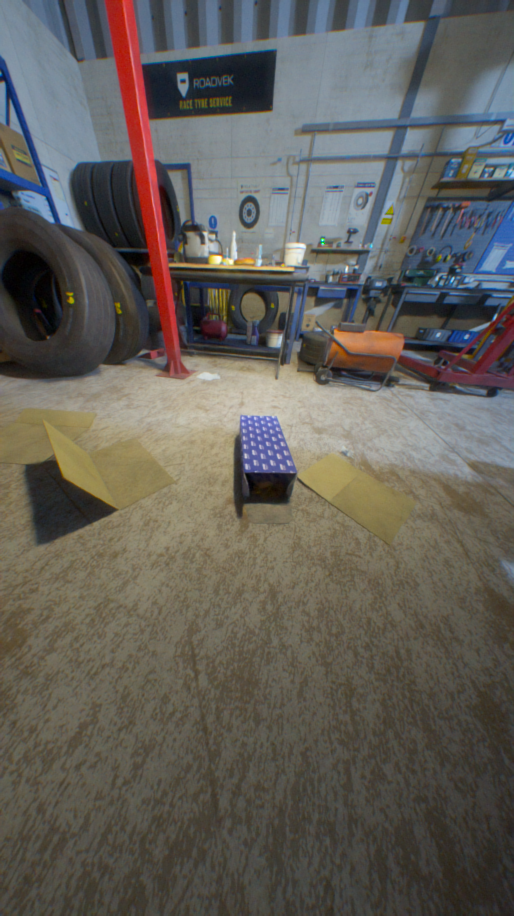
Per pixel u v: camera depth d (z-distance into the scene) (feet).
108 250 5.503
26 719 1.215
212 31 8.687
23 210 4.301
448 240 10.548
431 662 1.490
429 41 7.799
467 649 1.556
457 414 5.084
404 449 3.718
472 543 2.271
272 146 9.964
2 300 5.523
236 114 9.633
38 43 8.300
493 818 1.041
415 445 3.844
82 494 2.570
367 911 0.868
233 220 11.737
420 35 7.788
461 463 3.455
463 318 12.248
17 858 0.919
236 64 8.853
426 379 7.371
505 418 5.022
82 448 3.315
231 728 1.222
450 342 11.736
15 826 0.973
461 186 9.407
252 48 8.602
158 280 5.117
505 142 8.701
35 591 1.728
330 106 9.030
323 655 1.494
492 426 4.635
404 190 9.950
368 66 8.337
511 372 5.737
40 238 4.347
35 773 1.081
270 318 13.354
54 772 1.086
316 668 1.439
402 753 1.180
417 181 9.724
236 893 0.884
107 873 0.903
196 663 1.432
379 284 11.414
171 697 1.306
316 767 1.132
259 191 10.882
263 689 1.350
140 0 8.574
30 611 1.620
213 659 1.452
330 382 6.689
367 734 1.227
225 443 3.613
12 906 0.847
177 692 1.324
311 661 1.466
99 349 5.394
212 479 2.885
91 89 10.037
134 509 2.427
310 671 1.426
